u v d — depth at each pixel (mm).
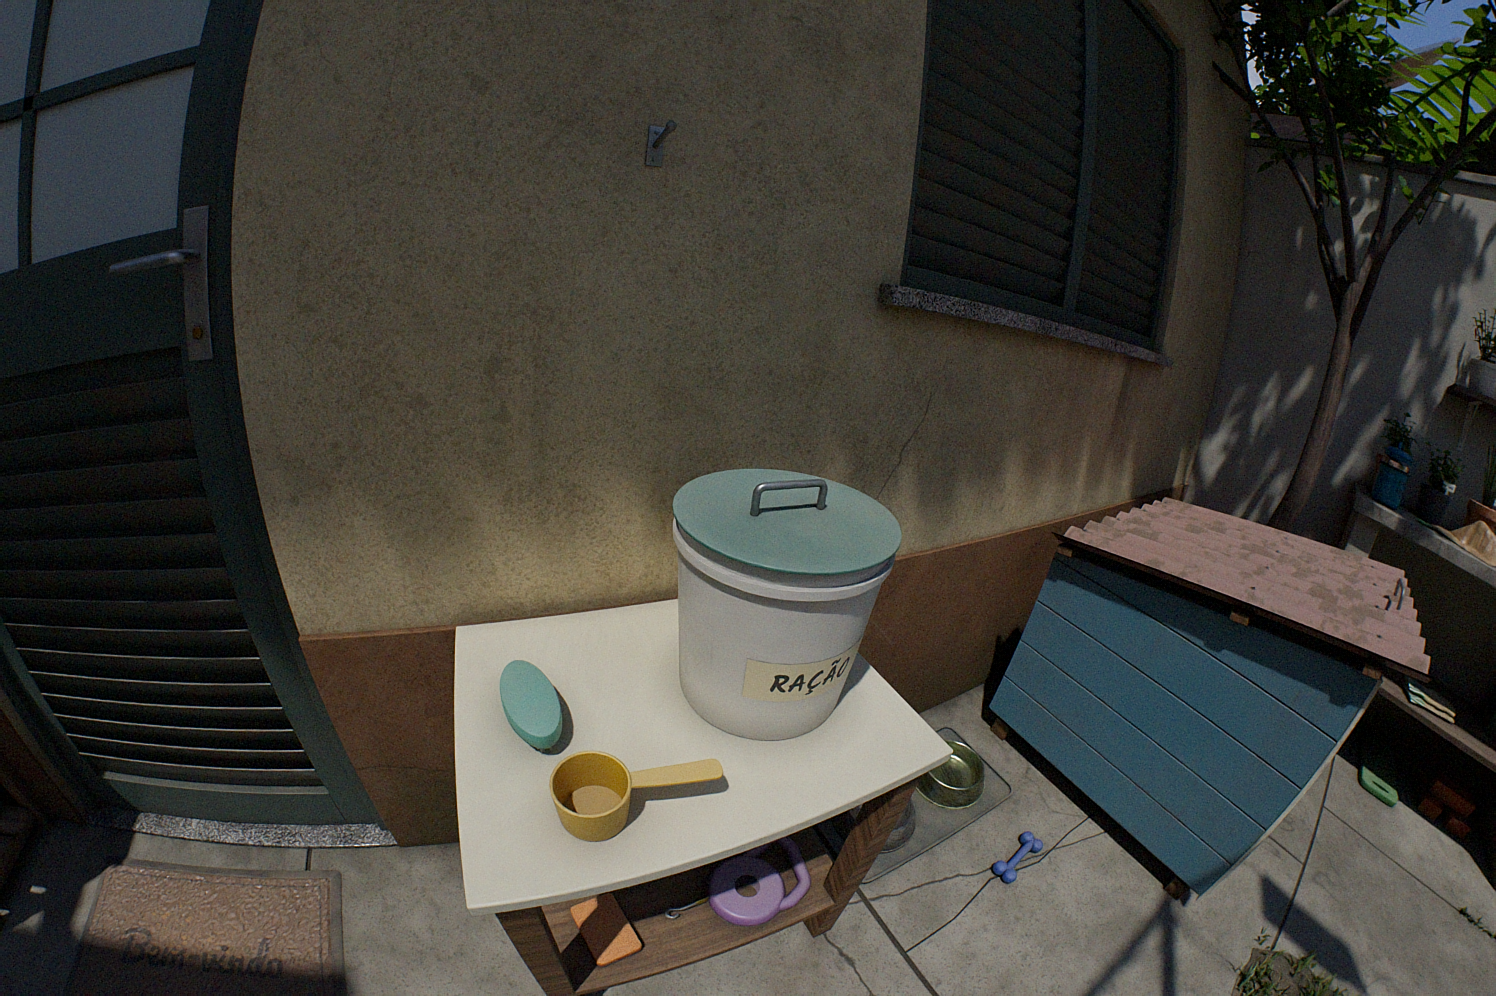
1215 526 1043
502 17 416
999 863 805
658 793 448
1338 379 887
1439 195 498
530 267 543
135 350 377
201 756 567
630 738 510
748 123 578
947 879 808
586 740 499
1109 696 891
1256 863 622
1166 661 777
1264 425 1428
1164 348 1260
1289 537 932
